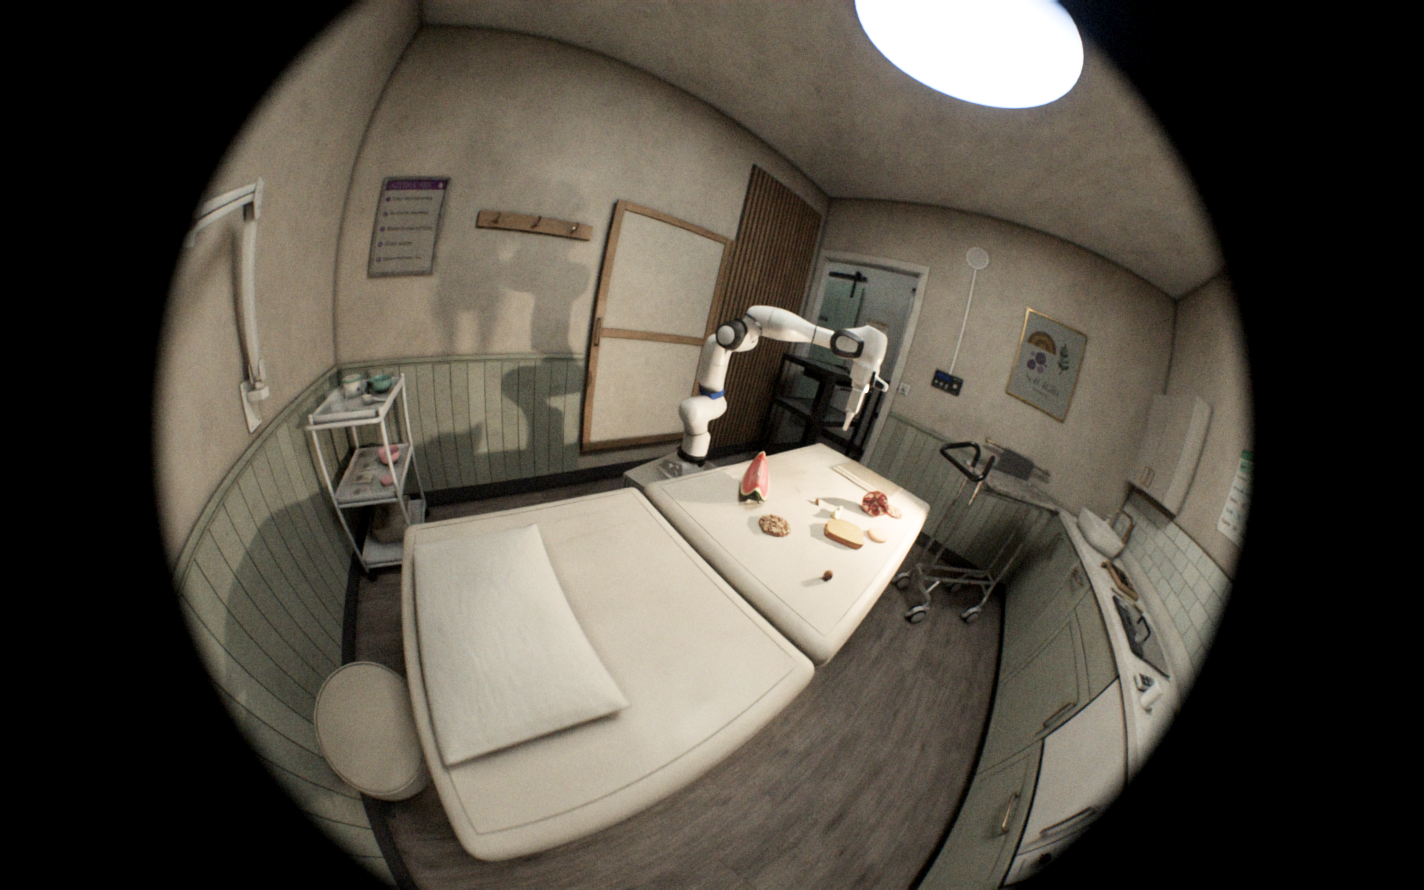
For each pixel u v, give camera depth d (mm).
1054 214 775
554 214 1221
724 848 350
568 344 1599
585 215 1320
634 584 586
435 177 742
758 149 1687
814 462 1380
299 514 410
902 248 1961
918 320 1990
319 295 520
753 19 521
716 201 1731
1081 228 656
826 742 738
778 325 983
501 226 1076
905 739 691
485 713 220
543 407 1645
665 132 1294
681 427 2363
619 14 503
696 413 1170
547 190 1133
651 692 379
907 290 3013
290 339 378
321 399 635
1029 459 1402
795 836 379
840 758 664
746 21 540
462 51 388
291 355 397
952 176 1166
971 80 365
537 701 266
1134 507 589
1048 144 381
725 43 715
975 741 562
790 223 2178
